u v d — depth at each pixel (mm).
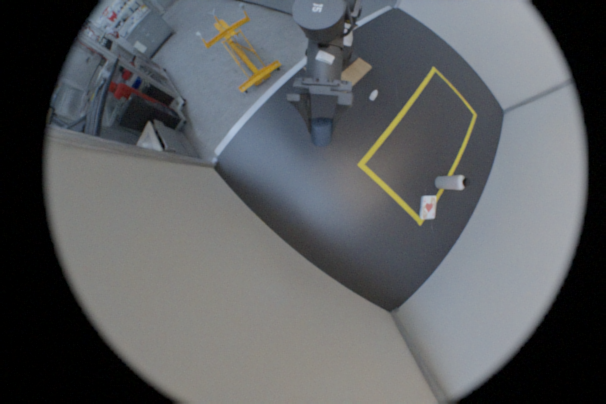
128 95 682
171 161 344
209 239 274
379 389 91
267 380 78
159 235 172
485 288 232
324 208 548
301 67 595
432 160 548
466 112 559
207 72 1522
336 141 564
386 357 205
